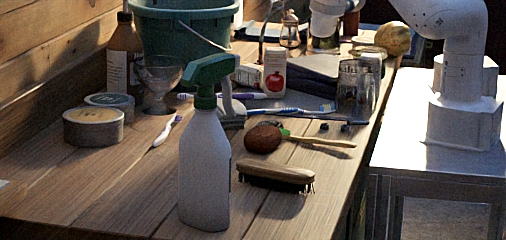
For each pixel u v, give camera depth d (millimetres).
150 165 1673
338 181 1622
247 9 3613
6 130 1685
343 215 1526
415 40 4631
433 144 1848
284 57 2079
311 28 2130
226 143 1383
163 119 1936
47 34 1882
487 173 1698
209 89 1373
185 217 1423
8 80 1730
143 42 2127
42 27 1856
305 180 1542
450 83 1834
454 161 1758
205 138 1375
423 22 1744
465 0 1780
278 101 2082
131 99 1914
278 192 1566
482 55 1824
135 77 1996
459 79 1823
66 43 1981
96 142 1751
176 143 1793
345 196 1556
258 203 1518
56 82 1887
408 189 1727
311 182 1547
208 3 2265
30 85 1807
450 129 1829
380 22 5933
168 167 1666
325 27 2119
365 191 2436
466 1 1780
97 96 1930
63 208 1471
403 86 2270
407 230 3744
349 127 1889
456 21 1752
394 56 2506
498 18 5765
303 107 2043
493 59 5828
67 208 1472
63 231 1408
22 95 1742
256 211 1488
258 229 1419
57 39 1935
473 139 1813
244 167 1585
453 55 1818
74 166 1655
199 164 1383
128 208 1481
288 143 1811
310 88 2135
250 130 1765
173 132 1856
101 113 1799
